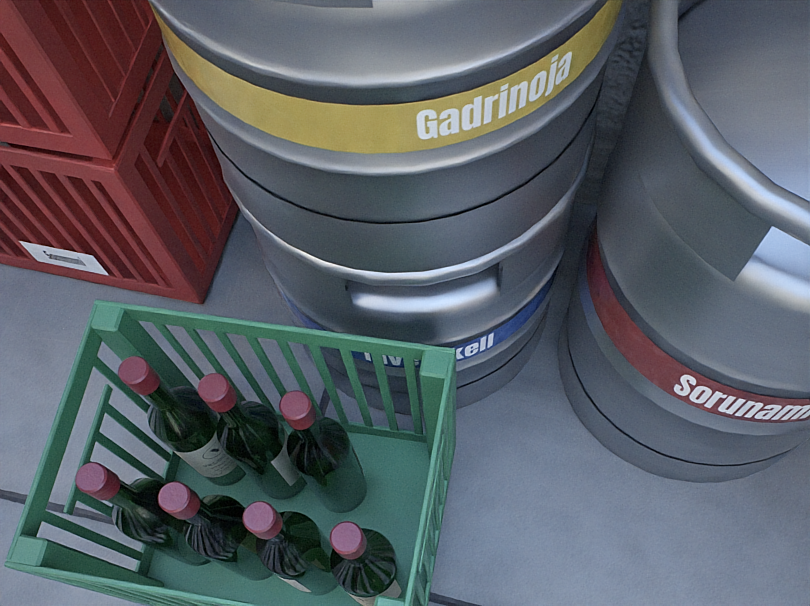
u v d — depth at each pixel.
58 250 1.012
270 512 0.656
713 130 0.495
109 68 0.818
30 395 1.050
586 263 0.812
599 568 0.941
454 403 0.811
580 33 0.484
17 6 0.609
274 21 0.422
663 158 0.551
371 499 0.969
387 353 0.736
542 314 0.941
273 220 0.645
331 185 0.553
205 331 1.068
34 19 0.631
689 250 0.580
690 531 0.950
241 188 0.644
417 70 0.445
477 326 0.797
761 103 0.566
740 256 0.539
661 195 0.573
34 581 0.970
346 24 0.414
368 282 0.675
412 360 0.744
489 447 0.996
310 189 0.567
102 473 0.674
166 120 1.157
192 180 1.133
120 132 0.784
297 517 0.760
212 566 0.952
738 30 0.600
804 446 0.977
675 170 0.541
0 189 1.128
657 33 0.523
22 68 0.824
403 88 0.455
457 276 0.675
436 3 0.407
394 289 0.746
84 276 1.074
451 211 0.584
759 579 0.928
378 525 0.958
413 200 0.563
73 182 1.142
